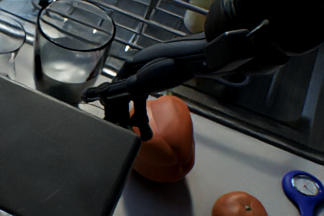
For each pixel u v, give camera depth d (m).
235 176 0.687
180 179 0.675
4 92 0.339
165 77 0.483
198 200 0.660
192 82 0.782
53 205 0.295
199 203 0.658
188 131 0.628
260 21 0.422
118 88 0.511
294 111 0.768
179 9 0.875
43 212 0.292
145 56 0.502
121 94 0.509
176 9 0.874
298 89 0.794
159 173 0.632
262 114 0.757
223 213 0.617
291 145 0.720
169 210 0.647
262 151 0.715
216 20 0.445
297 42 0.415
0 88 0.341
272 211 0.662
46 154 0.315
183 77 0.479
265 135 0.726
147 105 0.651
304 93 0.790
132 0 0.877
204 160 0.696
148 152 0.622
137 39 0.789
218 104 0.752
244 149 0.713
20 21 0.812
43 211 0.292
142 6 0.870
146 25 0.810
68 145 0.320
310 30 0.409
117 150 0.321
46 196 0.298
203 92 0.763
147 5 0.834
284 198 0.675
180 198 0.659
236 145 0.716
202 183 0.675
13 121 0.326
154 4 0.796
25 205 0.293
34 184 0.302
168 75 0.481
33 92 0.342
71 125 0.329
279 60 0.444
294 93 0.788
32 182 0.302
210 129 0.728
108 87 0.516
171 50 0.484
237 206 0.616
